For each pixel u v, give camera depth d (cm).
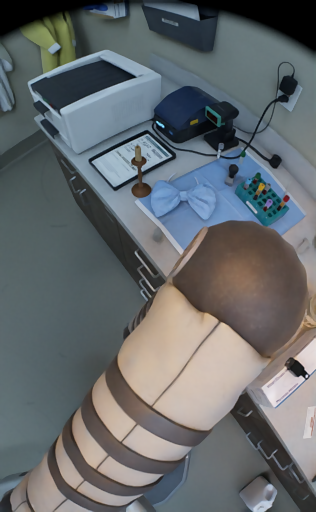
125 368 18.6
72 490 18.5
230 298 15.5
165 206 75.5
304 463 61.5
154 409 16.9
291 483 98.7
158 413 16.7
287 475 96.9
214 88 77.7
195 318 16.5
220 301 15.7
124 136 83.8
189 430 17.0
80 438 19.3
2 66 97.6
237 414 121.2
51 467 20.4
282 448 78.9
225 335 15.6
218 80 74.4
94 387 21.1
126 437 17.4
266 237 16.0
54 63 111.0
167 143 82.0
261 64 53.7
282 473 105.1
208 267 16.1
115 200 78.2
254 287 14.9
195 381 16.3
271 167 80.5
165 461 18.2
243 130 84.1
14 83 120.4
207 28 50.9
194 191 74.4
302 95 51.9
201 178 79.1
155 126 84.6
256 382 61.2
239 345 15.7
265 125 73.2
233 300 15.4
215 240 16.6
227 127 74.1
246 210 76.7
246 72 61.3
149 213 76.8
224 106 64.9
